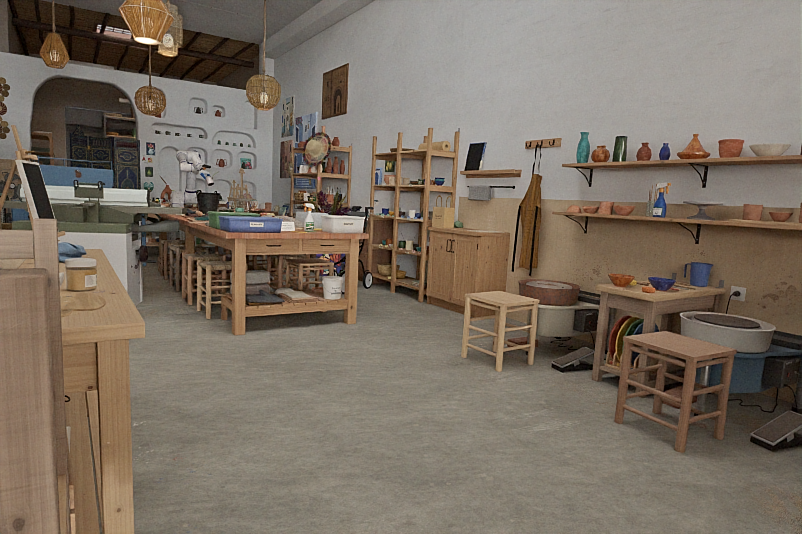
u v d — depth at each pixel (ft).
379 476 6.440
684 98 11.250
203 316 14.208
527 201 14.960
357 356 11.313
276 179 32.879
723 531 5.635
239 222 12.130
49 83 38.260
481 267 15.358
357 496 5.981
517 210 15.532
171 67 39.806
